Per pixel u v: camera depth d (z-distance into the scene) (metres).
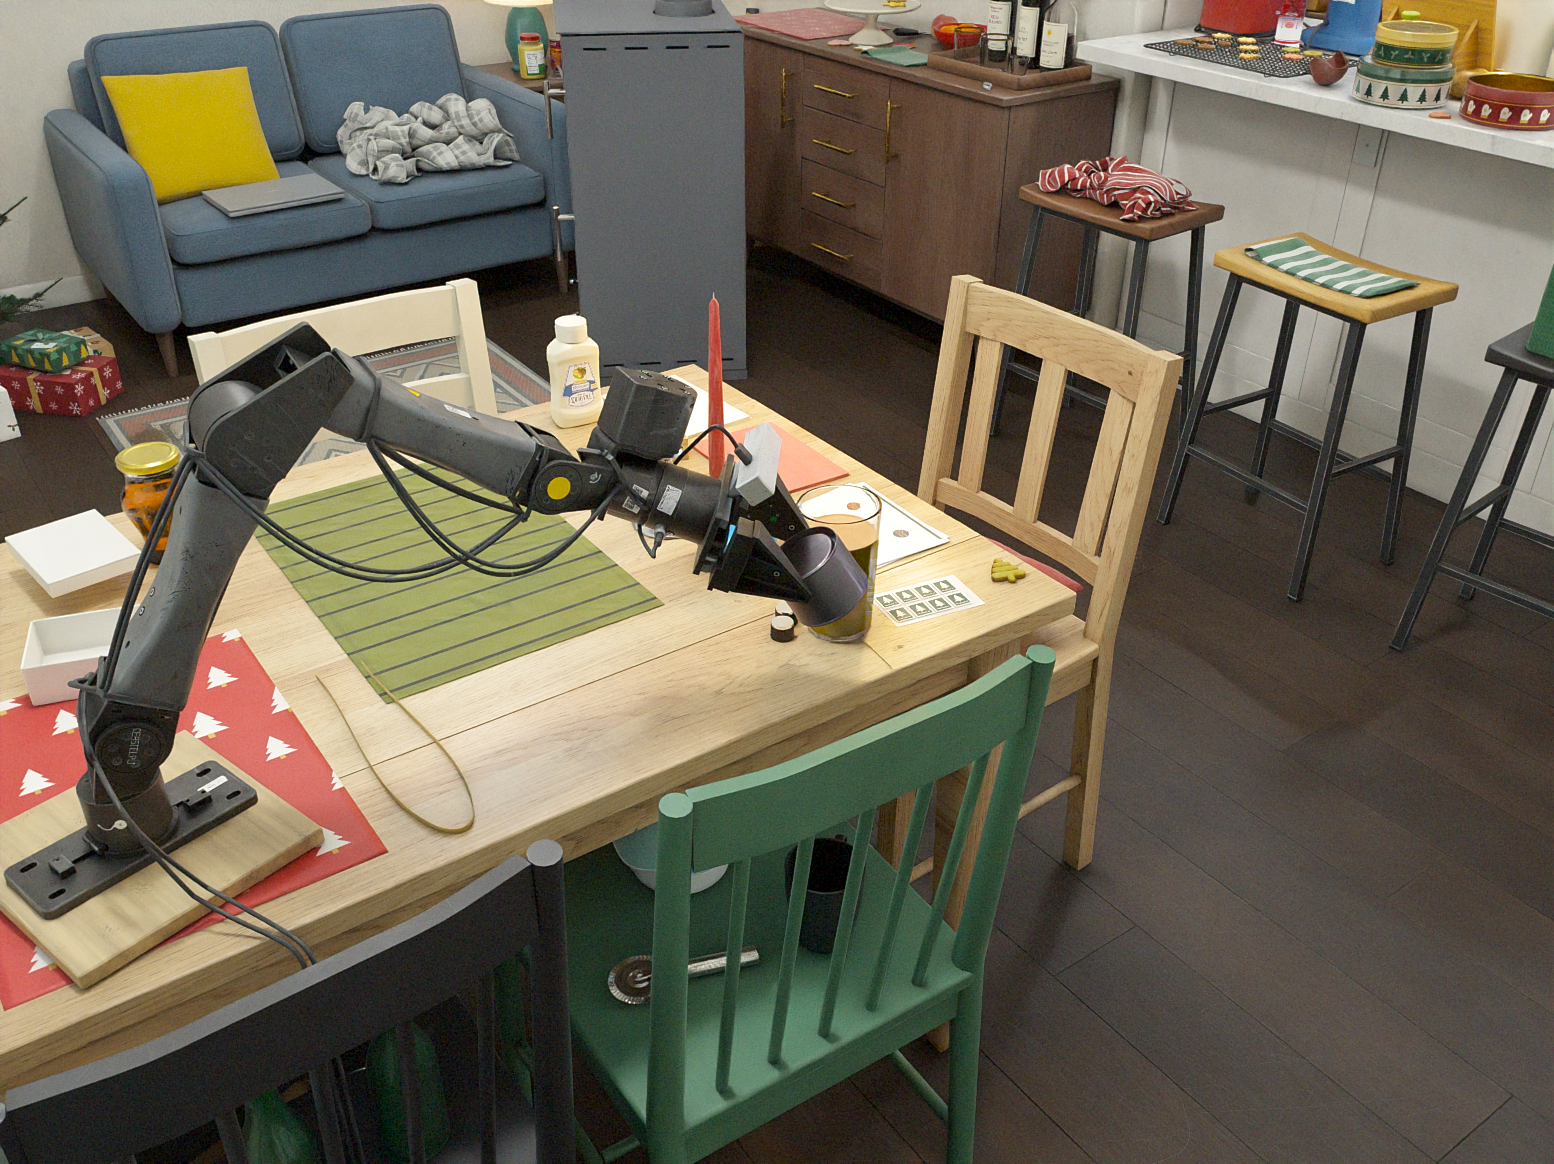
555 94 3.489
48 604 1.502
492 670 1.404
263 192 3.879
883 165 3.885
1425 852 2.282
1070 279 3.861
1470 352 3.173
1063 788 2.112
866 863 1.594
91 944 1.061
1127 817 2.349
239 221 3.771
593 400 1.891
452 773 1.265
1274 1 3.474
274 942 1.096
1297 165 3.390
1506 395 2.487
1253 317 3.631
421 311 1.992
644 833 1.496
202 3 4.238
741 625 1.480
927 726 1.140
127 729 1.071
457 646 1.438
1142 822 2.339
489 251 4.245
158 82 3.892
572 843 1.322
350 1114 1.183
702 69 3.471
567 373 1.851
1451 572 2.656
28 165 4.155
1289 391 3.602
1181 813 2.359
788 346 4.137
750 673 1.404
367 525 1.655
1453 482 3.292
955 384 2.107
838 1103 1.854
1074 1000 2.008
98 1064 0.834
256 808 1.196
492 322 4.282
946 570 1.581
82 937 1.067
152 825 1.131
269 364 1.063
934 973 1.453
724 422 1.902
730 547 1.201
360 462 1.799
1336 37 3.334
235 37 4.065
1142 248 3.098
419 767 1.272
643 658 1.425
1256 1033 1.960
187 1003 1.139
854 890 1.234
